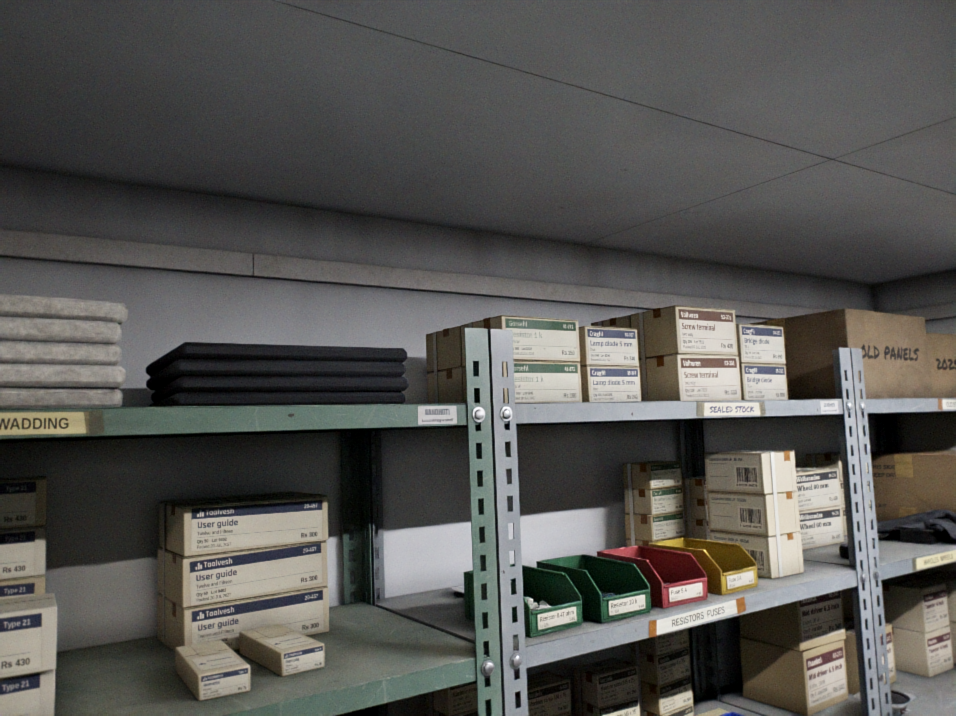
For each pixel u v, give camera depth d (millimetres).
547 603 1239
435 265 1586
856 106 1069
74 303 858
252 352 956
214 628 1096
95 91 939
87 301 869
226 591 1112
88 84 920
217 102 982
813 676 1753
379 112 1030
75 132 1058
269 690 925
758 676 1831
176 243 1305
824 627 1795
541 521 1670
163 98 965
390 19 802
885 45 898
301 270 1407
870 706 1504
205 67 889
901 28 860
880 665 1536
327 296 1447
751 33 859
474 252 1643
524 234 1694
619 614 1204
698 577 1335
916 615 1981
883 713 1525
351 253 1484
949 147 1246
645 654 1636
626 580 1287
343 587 1408
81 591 1176
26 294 1176
